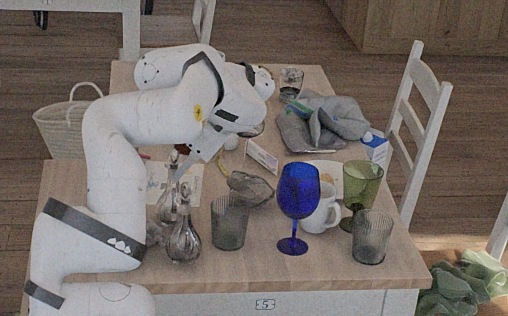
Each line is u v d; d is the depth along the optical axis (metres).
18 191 3.331
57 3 3.407
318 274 1.697
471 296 2.084
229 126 1.483
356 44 5.172
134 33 3.507
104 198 1.145
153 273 1.658
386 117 4.244
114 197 1.144
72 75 4.431
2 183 3.378
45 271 1.113
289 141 2.196
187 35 3.790
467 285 2.091
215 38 5.117
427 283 1.721
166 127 1.187
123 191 1.148
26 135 3.772
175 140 1.203
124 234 1.137
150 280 1.637
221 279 1.657
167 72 1.280
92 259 1.132
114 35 5.031
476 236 3.282
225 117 1.457
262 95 1.600
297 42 5.161
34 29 5.020
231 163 2.098
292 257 1.745
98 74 4.469
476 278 2.134
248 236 1.804
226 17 5.497
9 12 5.266
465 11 5.039
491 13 5.070
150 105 1.196
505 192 3.624
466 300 2.118
